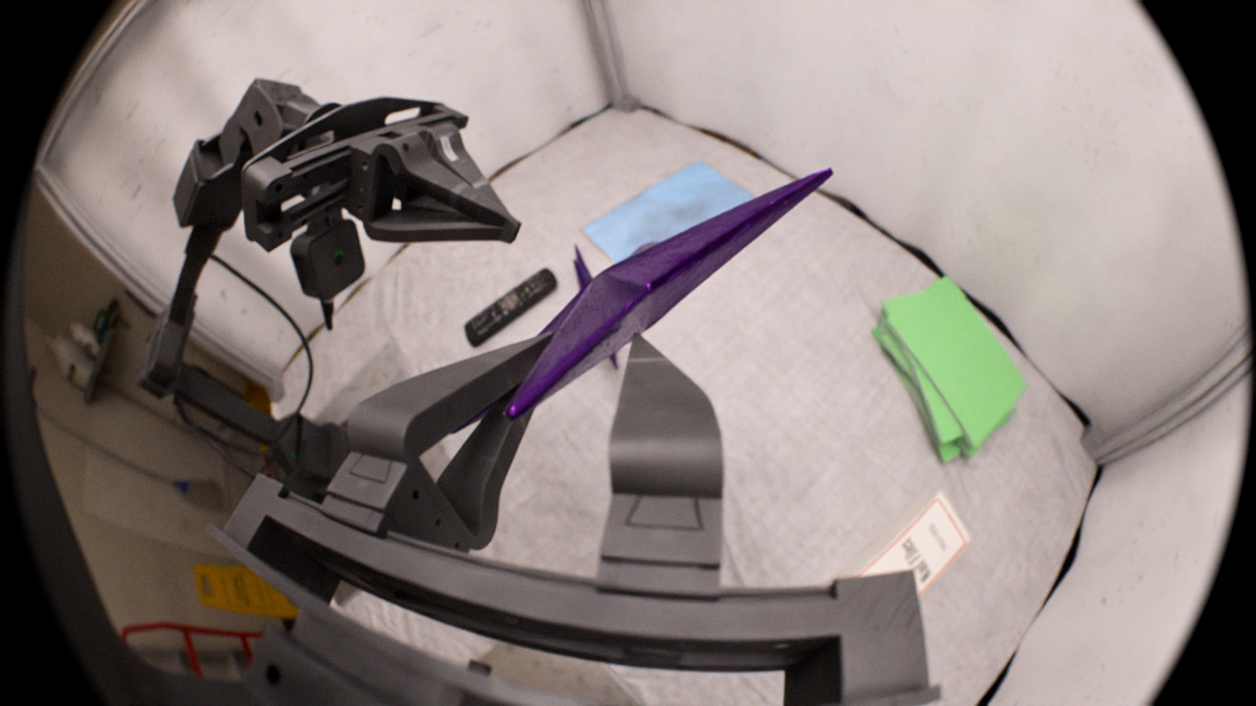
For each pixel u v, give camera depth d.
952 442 0.441
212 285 0.528
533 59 0.745
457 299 0.740
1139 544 0.148
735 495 0.500
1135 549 0.152
